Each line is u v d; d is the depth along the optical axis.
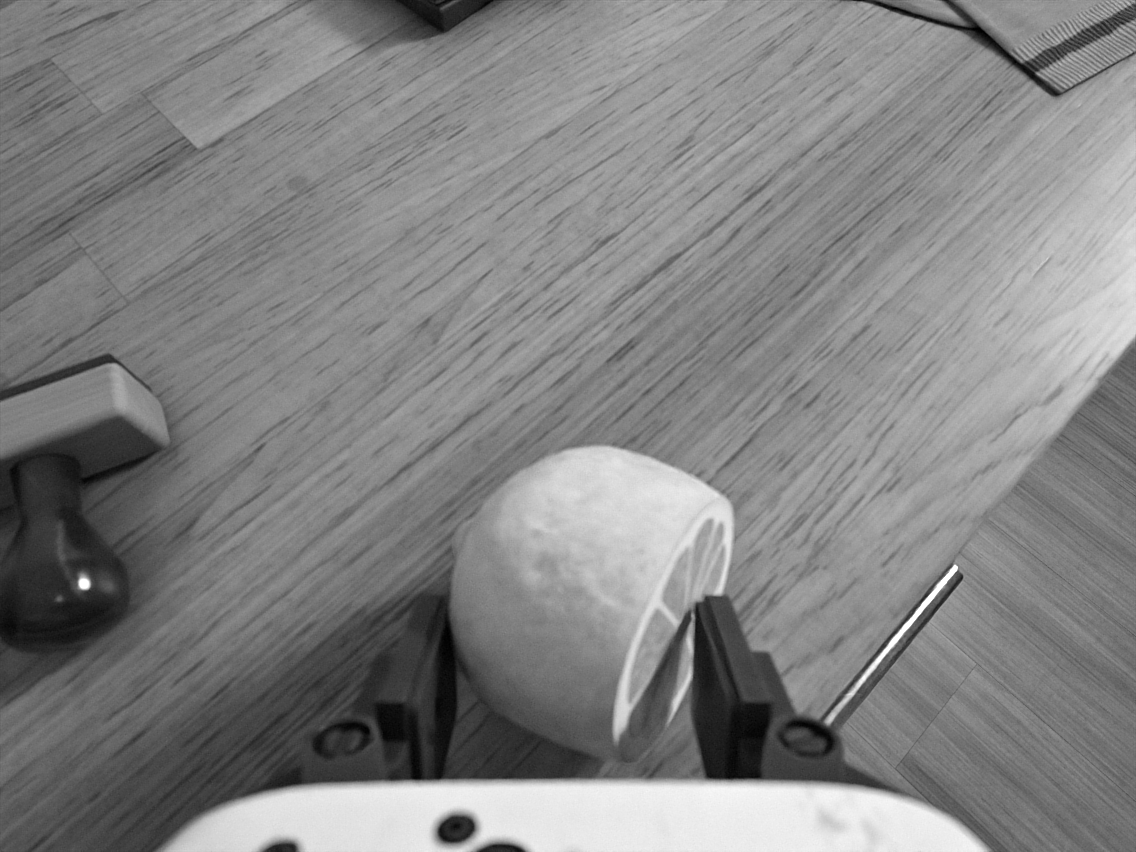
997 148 0.268
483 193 0.263
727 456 0.219
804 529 0.210
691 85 0.284
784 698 0.140
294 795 0.091
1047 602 1.085
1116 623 1.071
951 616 1.078
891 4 0.299
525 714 0.149
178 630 0.200
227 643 0.199
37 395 0.200
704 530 0.157
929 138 0.271
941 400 0.226
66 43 0.298
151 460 0.221
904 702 1.030
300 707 0.192
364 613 0.201
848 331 0.237
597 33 0.296
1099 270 0.245
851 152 0.268
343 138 0.275
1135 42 0.287
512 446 0.222
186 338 0.239
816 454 0.219
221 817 0.088
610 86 0.284
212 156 0.272
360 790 0.091
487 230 0.256
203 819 0.088
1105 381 1.235
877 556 0.206
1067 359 0.231
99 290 0.247
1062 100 0.278
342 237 0.255
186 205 0.262
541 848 0.082
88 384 0.201
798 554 0.207
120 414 0.199
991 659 1.052
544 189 0.263
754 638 0.197
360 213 0.260
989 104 0.277
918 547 0.207
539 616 0.139
